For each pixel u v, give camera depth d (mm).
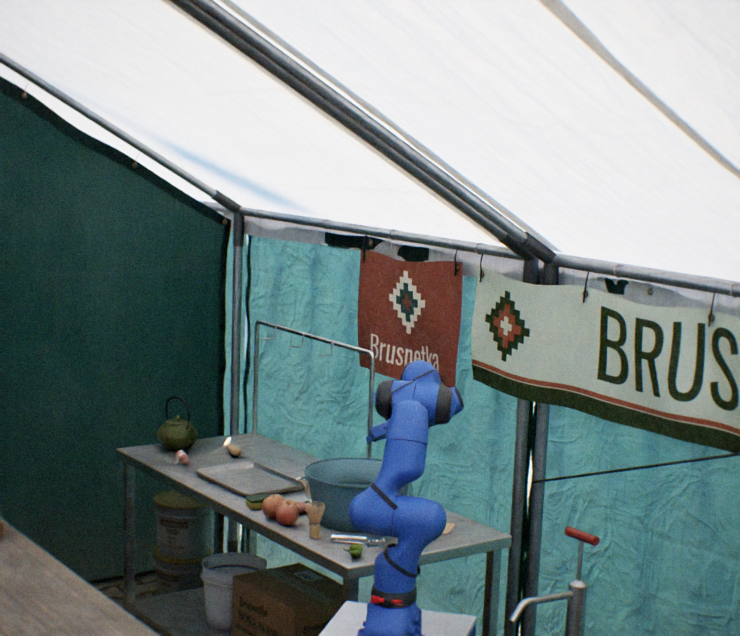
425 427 3592
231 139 4934
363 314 5346
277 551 6135
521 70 2933
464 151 3949
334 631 3640
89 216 5778
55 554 5910
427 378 3751
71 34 4492
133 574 5347
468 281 4937
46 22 4493
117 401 5994
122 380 5983
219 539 6395
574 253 4432
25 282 5675
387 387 3688
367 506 3540
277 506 4397
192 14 3728
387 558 3538
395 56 3346
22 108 5540
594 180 3502
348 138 4352
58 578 2528
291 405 5976
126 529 5306
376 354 5289
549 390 4502
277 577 4965
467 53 3062
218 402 6314
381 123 4253
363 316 5346
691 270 4011
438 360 4980
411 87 3574
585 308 4353
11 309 5640
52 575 2543
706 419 3974
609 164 3324
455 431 5071
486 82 3177
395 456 3555
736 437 3899
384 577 3545
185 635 5048
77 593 2455
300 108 4268
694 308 3983
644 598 4332
